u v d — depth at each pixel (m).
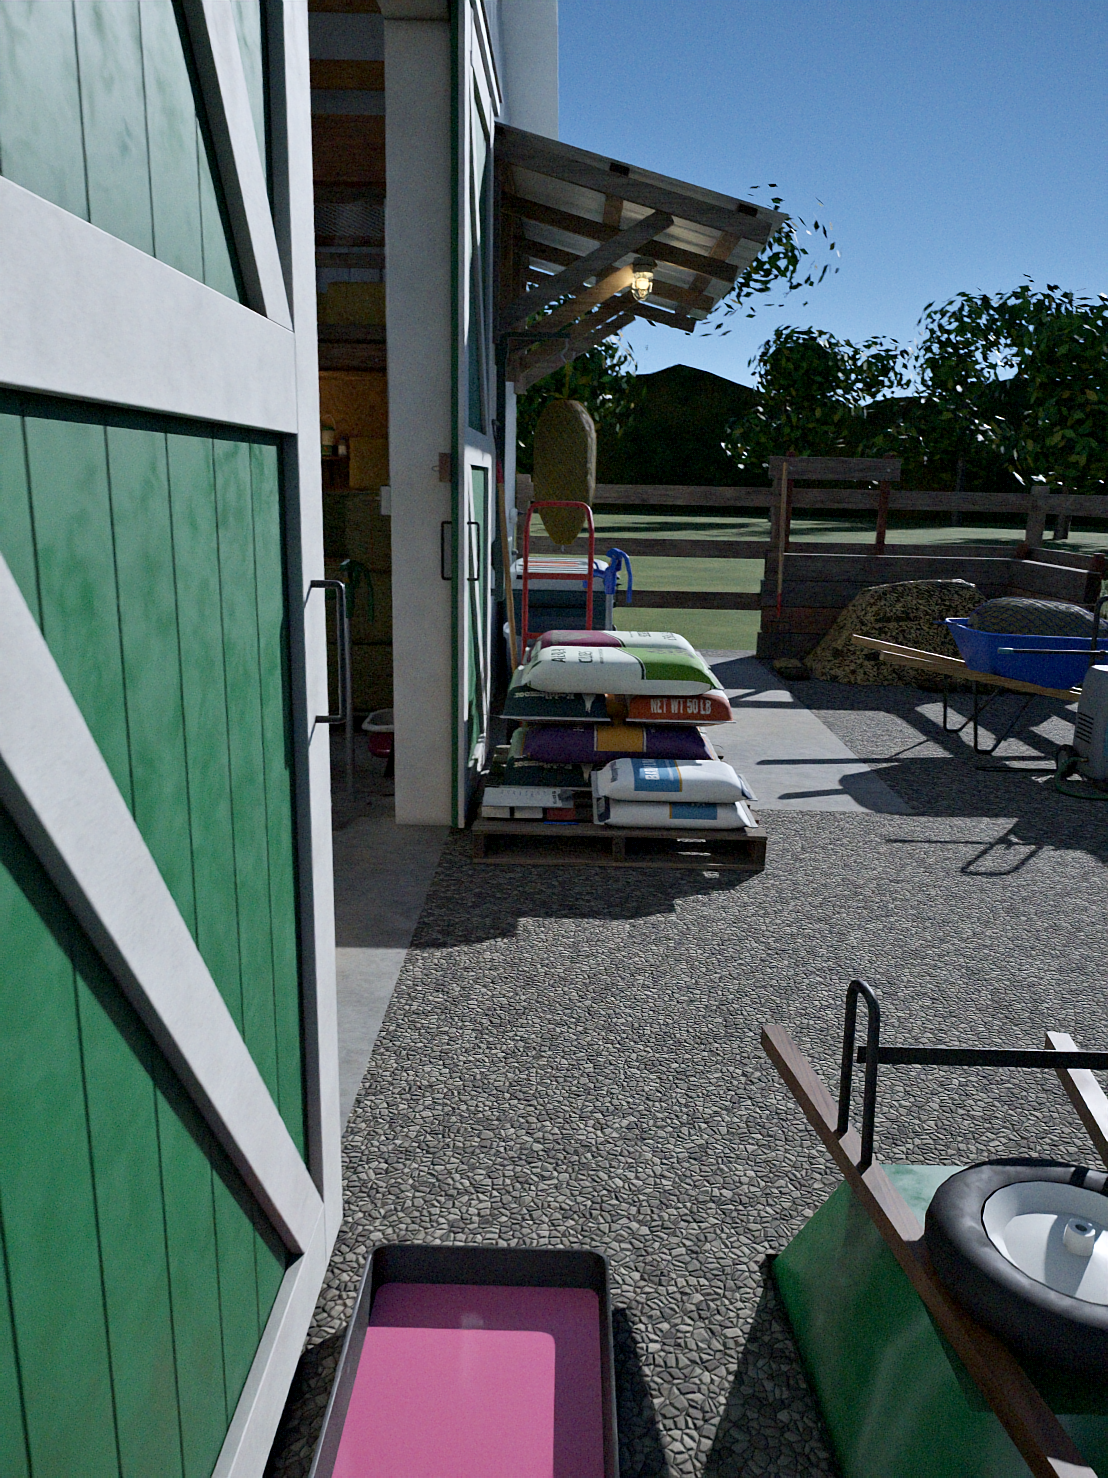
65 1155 0.861
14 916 0.771
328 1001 1.722
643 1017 2.678
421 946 3.056
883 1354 1.452
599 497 8.210
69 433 0.837
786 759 5.244
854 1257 1.612
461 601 3.806
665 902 3.418
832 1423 1.510
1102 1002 2.812
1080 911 3.421
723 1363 1.629
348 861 3.718
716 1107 2.298
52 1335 0.846
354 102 6.723
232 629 1.256
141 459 0.978
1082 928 3.288
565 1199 1.993
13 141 0.744
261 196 1.258
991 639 5.273
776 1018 2.689
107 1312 0.950
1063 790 4.739
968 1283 1.327
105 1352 0.948
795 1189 2.036
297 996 1.611
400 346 3.708
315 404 1.537
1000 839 4.111
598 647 4.189
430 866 3.688
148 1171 1.037
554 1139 2.174
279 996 1.508
